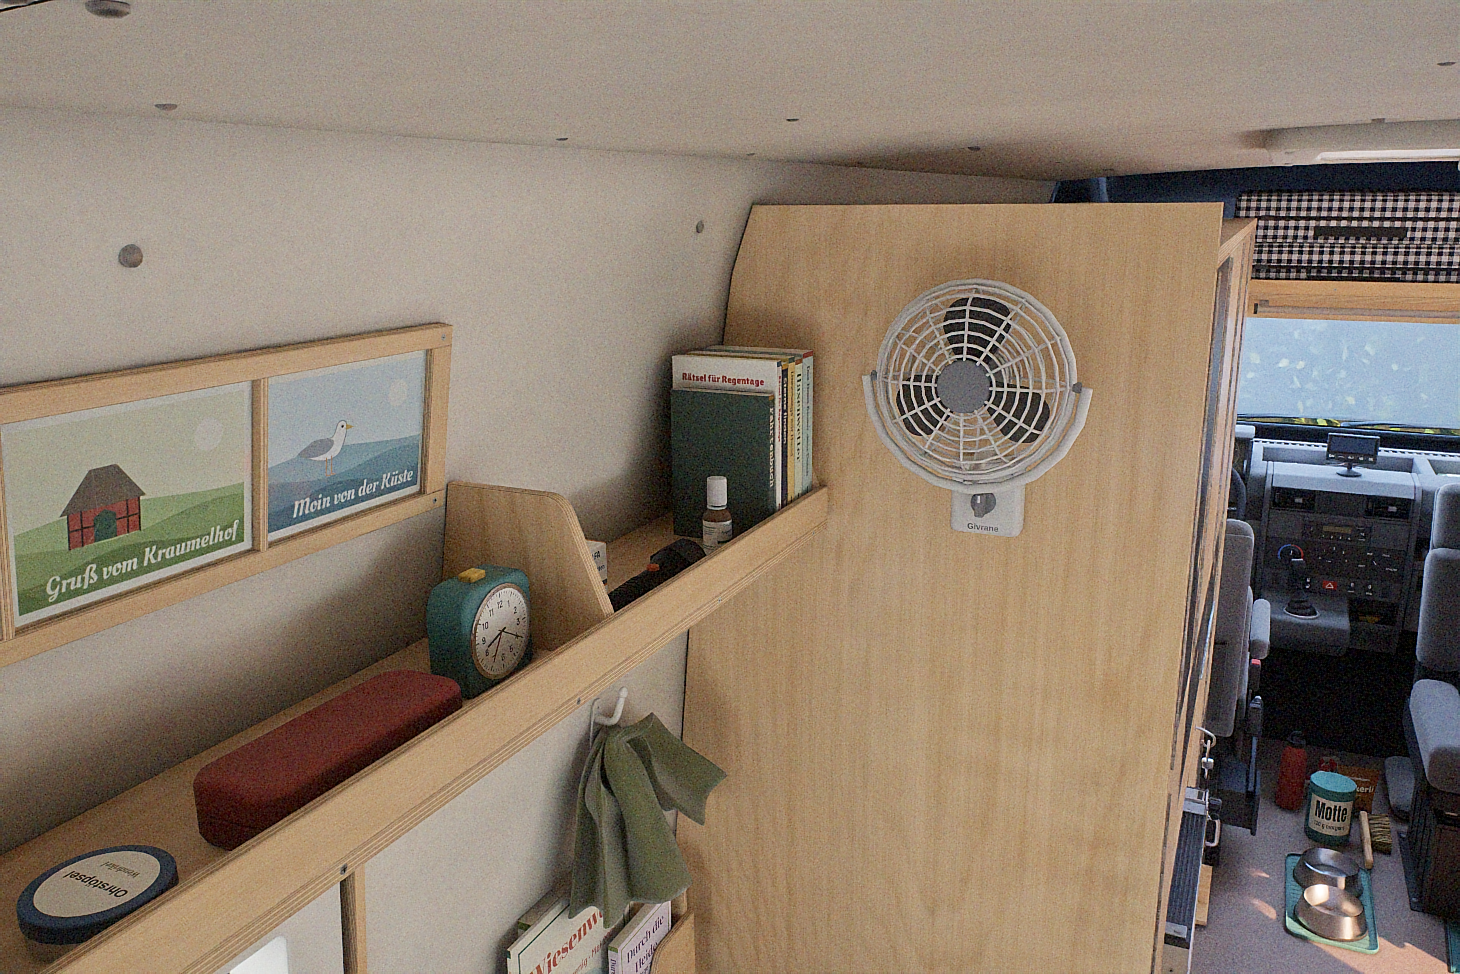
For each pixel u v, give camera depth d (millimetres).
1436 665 3144
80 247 524
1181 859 1652
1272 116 948
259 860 521
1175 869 1627
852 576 1214
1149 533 1069
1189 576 1077
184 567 632
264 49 389
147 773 651
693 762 1205
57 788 599
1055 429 974
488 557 838
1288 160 1410
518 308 867
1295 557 3549
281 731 624
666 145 881
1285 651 3938
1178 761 1323
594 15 363
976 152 1284
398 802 605
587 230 909
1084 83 626
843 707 1255
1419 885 3013
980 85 613
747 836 1352
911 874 1266
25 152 483
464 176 746
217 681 682
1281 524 3556
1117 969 1184
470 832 982
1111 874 1163
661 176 978
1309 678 3888
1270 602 3580
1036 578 1127
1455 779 2742
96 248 532
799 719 1283
